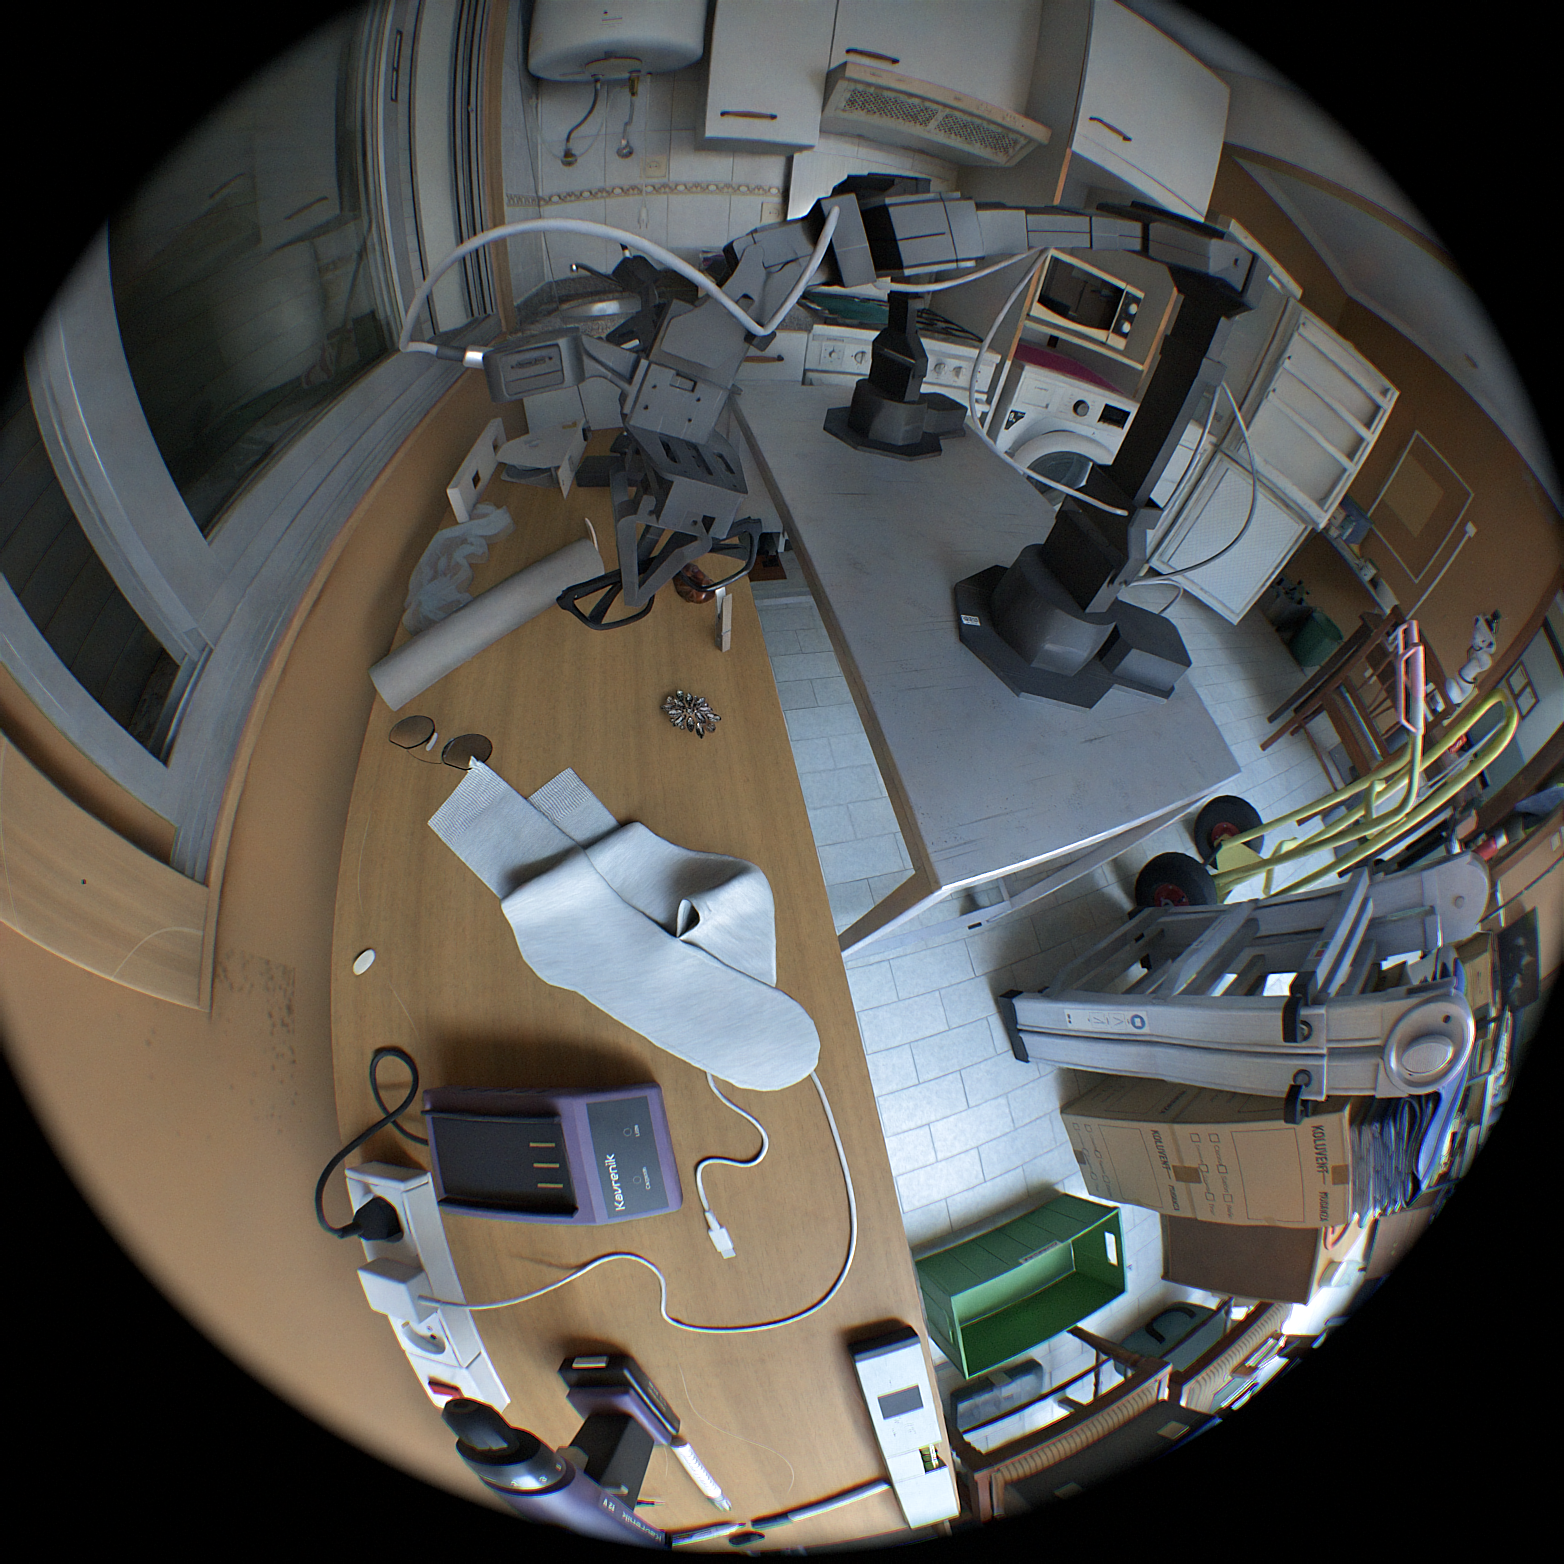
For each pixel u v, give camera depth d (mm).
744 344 192
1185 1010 518
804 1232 225
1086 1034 719
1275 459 1156
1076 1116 764
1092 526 405
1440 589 912
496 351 166
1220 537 1574
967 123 590
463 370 661
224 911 199
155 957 116
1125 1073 623
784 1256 213
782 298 177
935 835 370
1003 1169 754
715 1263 207
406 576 549
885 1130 821
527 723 430
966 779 400
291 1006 240
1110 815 389
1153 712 466
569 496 638
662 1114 255
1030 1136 796
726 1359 153
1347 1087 205
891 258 161
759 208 1065
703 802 404
